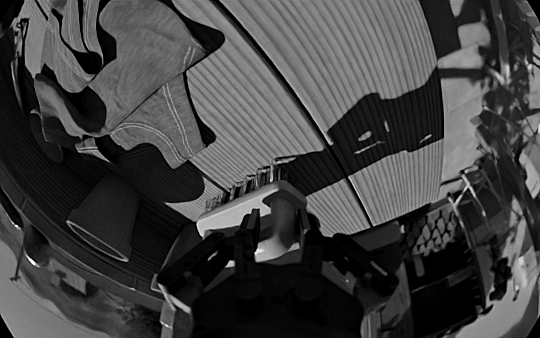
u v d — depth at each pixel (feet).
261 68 0.410
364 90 0.426
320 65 0.395
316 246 0.349
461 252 4.456
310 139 0.552
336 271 0.378
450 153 3.872
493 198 4.270
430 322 3.758
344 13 0.297
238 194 0.760
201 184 0.728
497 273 1.838
